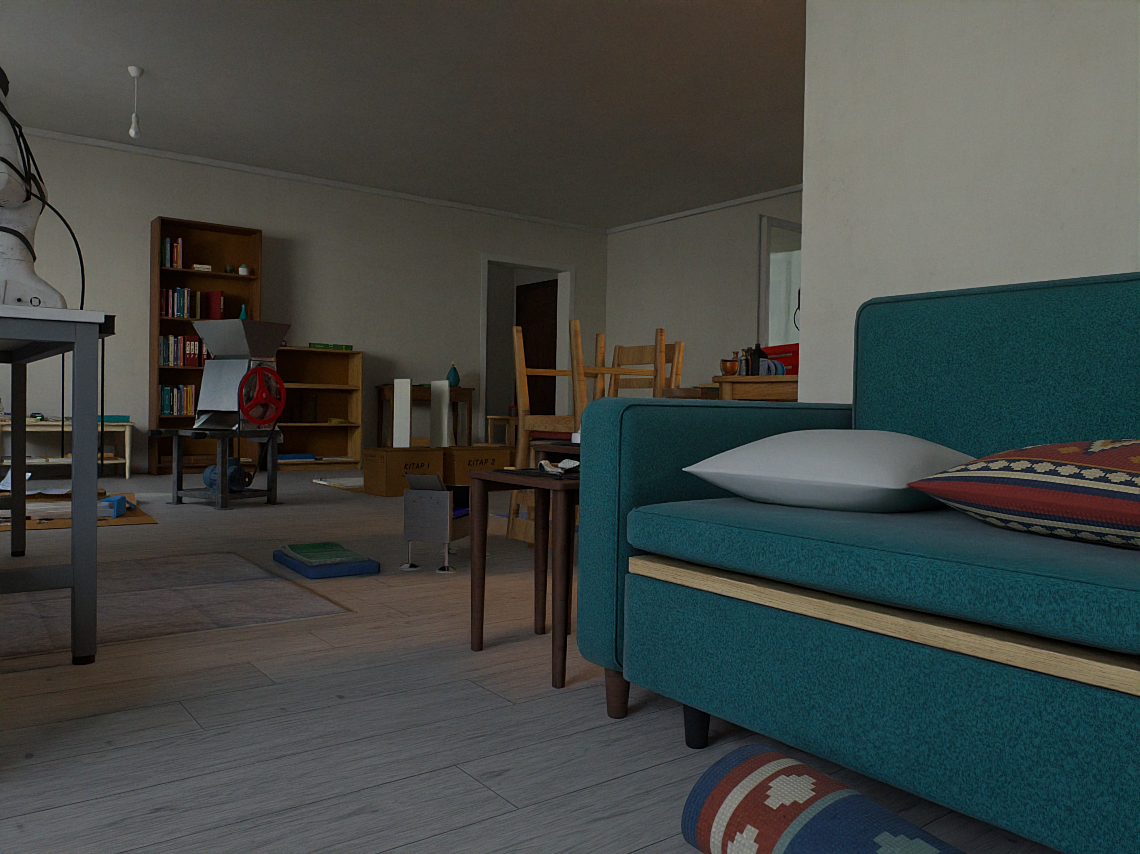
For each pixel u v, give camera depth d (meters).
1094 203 1.819
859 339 1.971
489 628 2.343
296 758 1.461
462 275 8.728
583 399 3.317
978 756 1.062
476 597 2.115
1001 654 1.040
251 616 2.402
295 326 7.716
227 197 7.331
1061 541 1.129
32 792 1.308
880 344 1.912
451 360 8.680
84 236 6.692
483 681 1.892
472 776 1.405
